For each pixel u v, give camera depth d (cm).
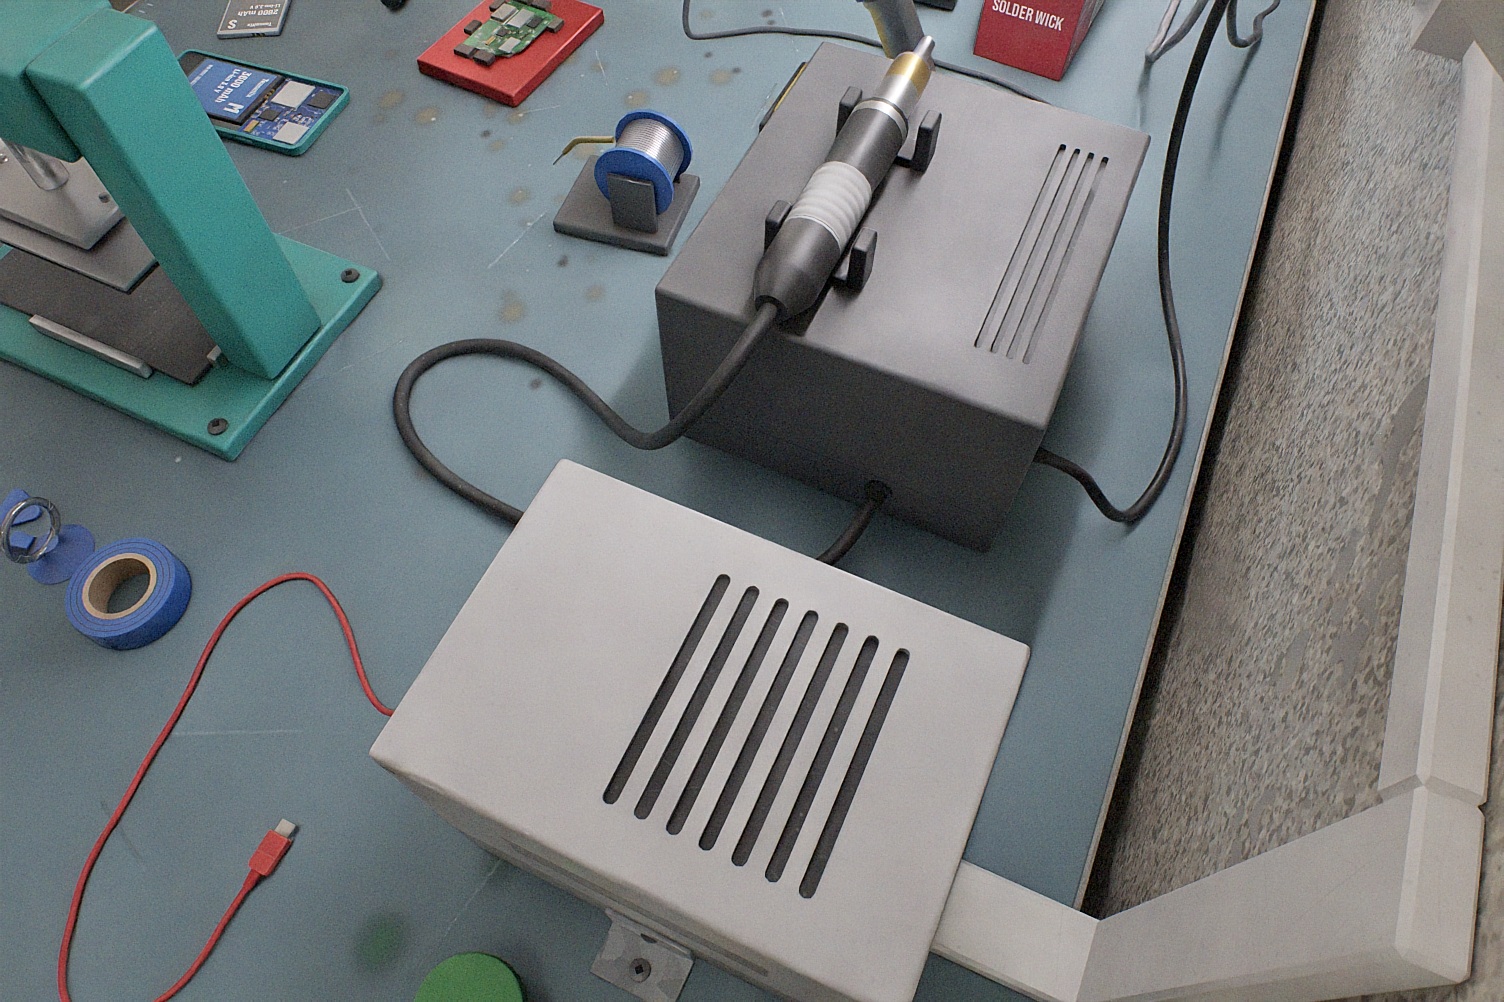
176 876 44.0
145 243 48.3
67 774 46.3
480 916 43.3
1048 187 49.2
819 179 44.1
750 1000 41.6
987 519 48.9
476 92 71.2
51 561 51.2
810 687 33.4
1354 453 38.2
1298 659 35.6
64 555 51.5
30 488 54.3
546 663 33.4
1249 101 71.4
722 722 32.7
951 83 52.8
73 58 39.8
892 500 51.2
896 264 46.1
